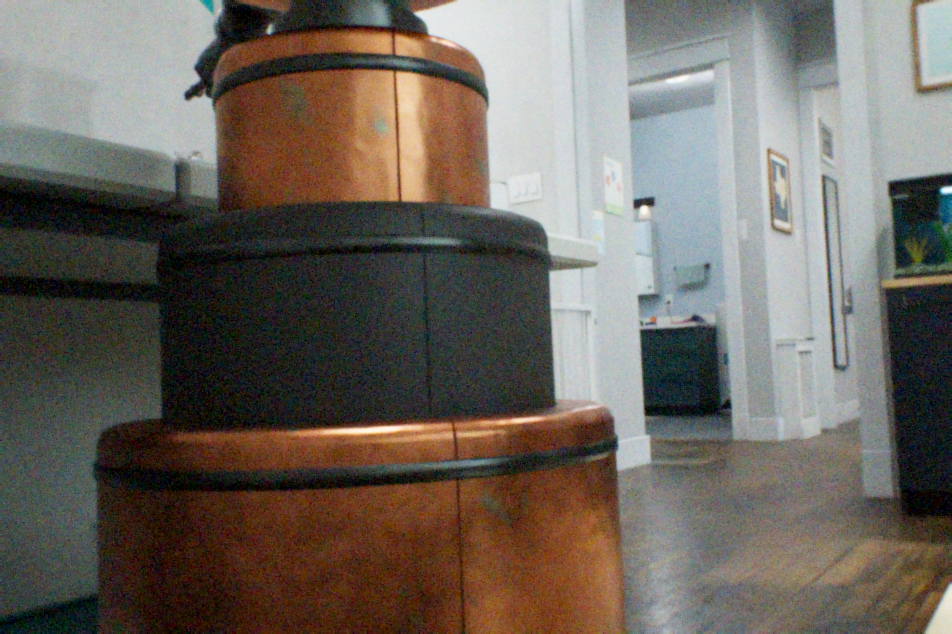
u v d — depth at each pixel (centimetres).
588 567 62.9
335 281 60.5
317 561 55.1
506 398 64.6
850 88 356.1
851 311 359.6
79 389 166.2
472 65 72.0
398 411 60.5
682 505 345.5
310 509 55.3
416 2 87.9
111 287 159.9
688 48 632.0
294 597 55.1
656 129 966.5
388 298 60.8
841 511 320.7
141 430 61.9
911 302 307.8
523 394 66.1
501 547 57.8
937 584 216.4
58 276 147.4
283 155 66.2
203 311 63.5
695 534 287.7
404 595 55.4
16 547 155.1
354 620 54.9
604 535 65.4
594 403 71.7
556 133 424.5
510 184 438.9
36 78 163.6
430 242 61.8
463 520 56.8
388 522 55.5
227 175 70.0
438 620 55.8
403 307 61.0
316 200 65.4
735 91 615.9
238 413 61.6
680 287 947.3
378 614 55.0
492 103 446.4
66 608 117.6
